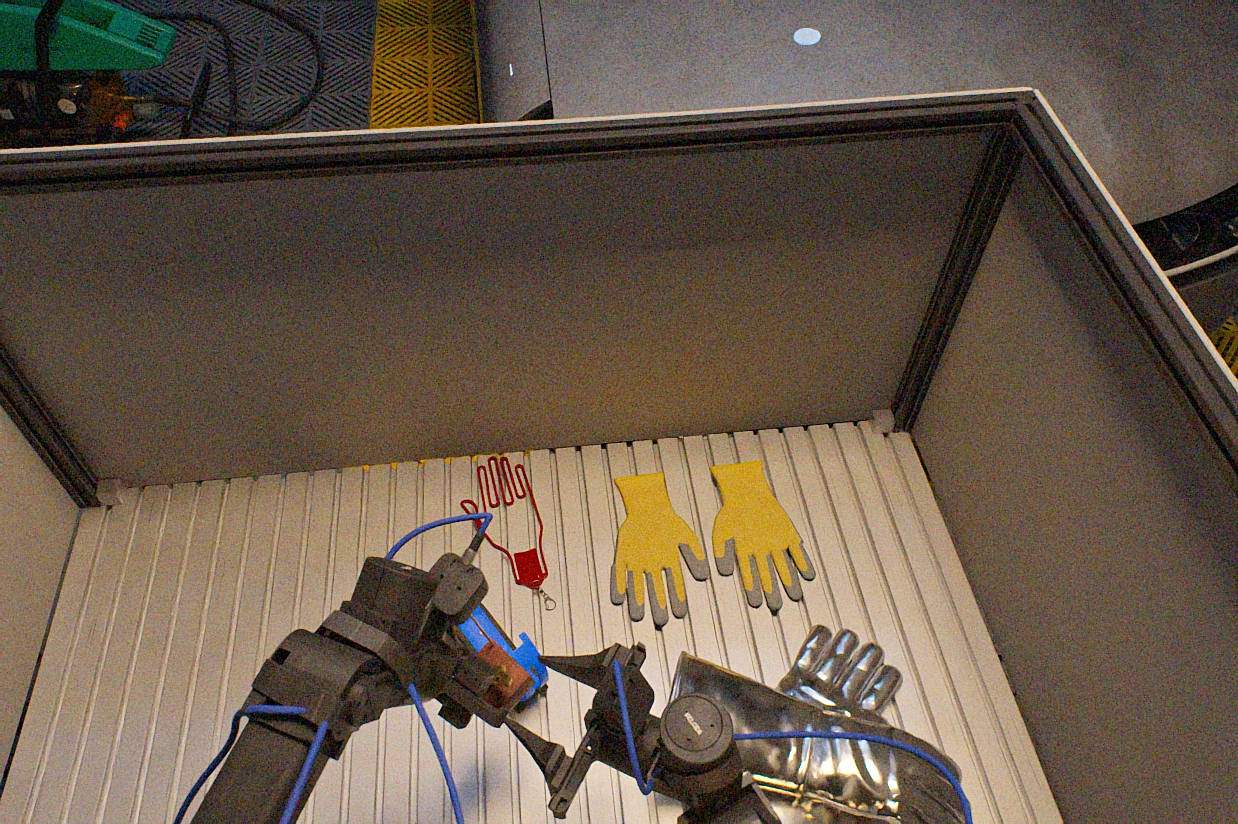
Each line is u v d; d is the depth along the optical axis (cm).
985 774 115.3
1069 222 95.4
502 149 99.5
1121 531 96.4
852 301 127.9
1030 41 186.1
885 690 118.9
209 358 121.8
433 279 115.9
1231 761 83.8
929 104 104.1
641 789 76.6
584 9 194.2
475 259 114.3
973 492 128.3
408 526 135.8
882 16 188.3
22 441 123.9
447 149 98.7
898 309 130.2
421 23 360.7
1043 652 113.9
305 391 128.5
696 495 139.6
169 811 112.4
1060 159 98.0
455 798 68.2
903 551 134.8
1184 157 177.6
